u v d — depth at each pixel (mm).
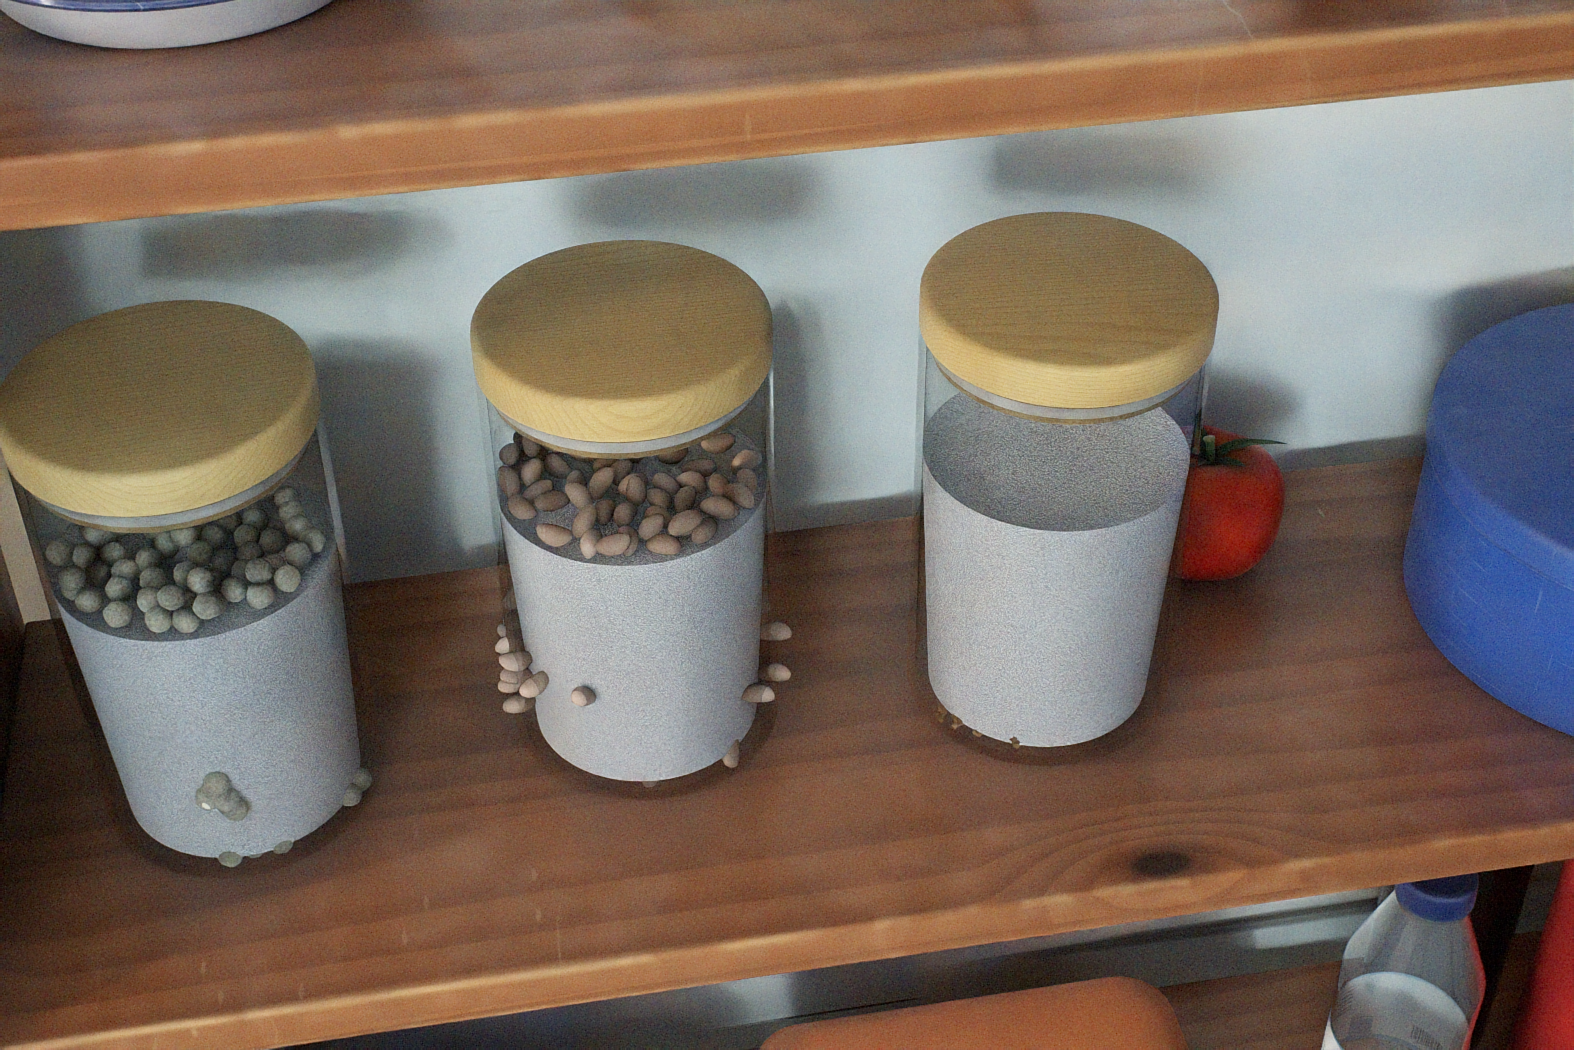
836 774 809
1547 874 1190
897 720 831
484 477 900
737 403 707
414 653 863
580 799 800
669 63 559
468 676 852
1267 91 573
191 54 565
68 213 535
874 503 945
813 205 847
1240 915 1165
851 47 565
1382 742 819
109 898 765
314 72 557
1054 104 564
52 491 667
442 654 863
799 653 861
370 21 579
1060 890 764
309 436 696
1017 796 799
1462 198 899
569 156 549
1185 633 868
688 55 562
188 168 533
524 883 769
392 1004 734
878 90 553
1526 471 810
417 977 737
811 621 876
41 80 555
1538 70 584
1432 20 573
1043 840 782
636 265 747
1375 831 784
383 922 756
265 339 714
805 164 835
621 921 755
